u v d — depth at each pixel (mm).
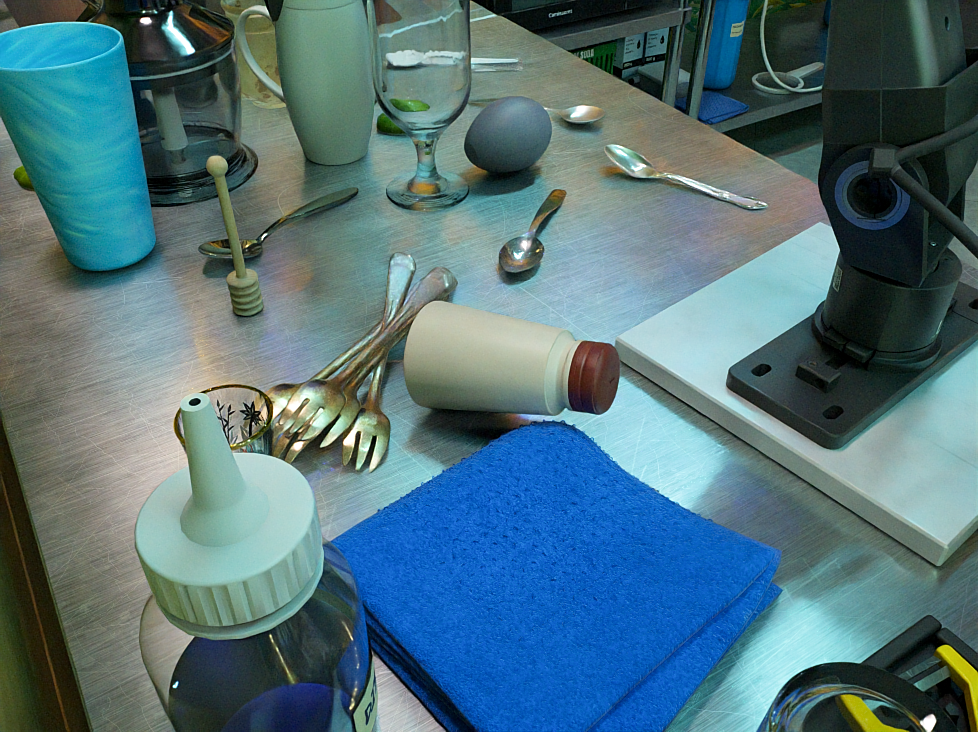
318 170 764
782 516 465
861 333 509
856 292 500
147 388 545
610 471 464
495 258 656
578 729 351
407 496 442
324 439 482
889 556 445
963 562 442
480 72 932
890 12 420
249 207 715
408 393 541
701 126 830
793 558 444
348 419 491
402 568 409
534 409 479
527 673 370
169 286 629
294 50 703
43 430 516
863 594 428
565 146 798
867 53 435
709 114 2410
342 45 702
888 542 452
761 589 407
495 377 476
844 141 463
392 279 595
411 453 501
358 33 709
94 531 458
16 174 741
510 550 423
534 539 428
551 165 770
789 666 398
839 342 518
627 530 431
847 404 493
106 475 489
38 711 419
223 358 567
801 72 2637
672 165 770
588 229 688
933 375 527
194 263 652
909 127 440
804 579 434
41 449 504
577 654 378
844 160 457
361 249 666
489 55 969
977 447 481
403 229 688
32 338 583
